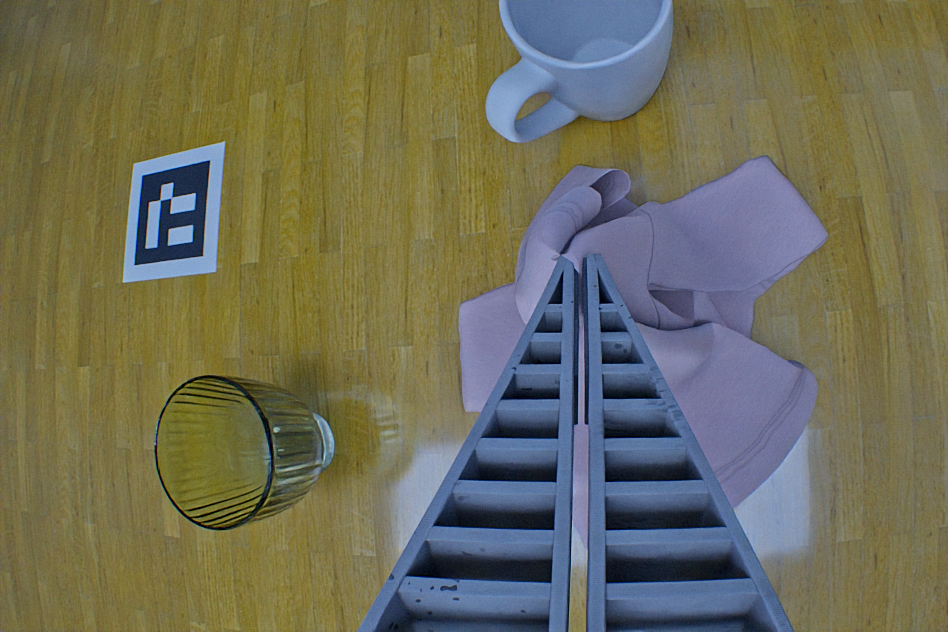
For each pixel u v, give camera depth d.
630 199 0.386
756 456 0.346
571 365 0.160
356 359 0.419
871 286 0.342
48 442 0.490
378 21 0.449
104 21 0.540
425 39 0.437
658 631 0.119
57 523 0.478
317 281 0.433
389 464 0.404
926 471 0.320
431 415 0.401
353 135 0.441
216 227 0.462
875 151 0.350
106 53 0.530
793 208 0.348
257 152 0.461
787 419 0.341
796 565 0.334
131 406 0.466
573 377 0.157
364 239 0.428
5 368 0.518
